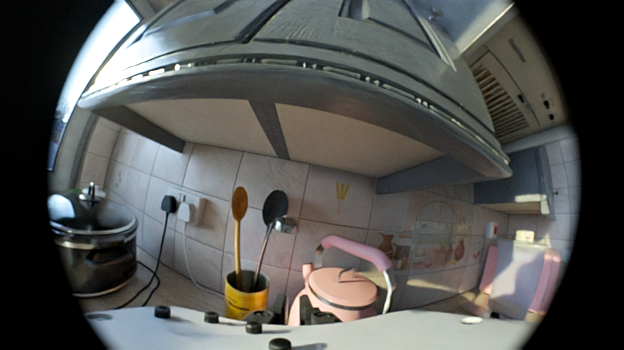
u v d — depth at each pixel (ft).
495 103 0.617
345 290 0.635
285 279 1.107
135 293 0.442
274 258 1.131
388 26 0.327
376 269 1.182
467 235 1.339
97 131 0.703
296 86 0.221
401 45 0.288
